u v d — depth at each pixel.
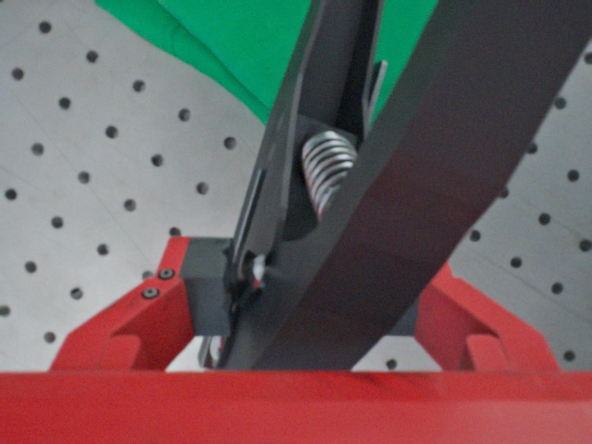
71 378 0.072
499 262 0.246
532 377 0.071
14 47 0.231
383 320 0.089
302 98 0.151
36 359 0.242
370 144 0.075
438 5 0.068
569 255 0.247
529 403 0.066
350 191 0.077
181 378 0.071
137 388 0.070
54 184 0.236
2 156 0.234
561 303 0.249
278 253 0.104
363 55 0.144
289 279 0.093
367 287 0.083
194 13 0.205
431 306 0.102
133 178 0.237
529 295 0.248
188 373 0.073
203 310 0.108
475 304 0.094
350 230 0.075
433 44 0.066
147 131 0.236
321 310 0.086
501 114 0.067
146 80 0.234
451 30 0.062
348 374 0.072
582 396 0.067
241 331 0.115
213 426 0.064
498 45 0.063
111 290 0.241
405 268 0.081
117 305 0.095
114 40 0.232
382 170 0.069
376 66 0.140
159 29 0.221
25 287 0.240
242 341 0.112
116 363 0.083
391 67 0.217
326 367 0.100
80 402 0.067
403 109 0.068
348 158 0.106
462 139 0.068
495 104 0.066
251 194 0.141
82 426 0.064
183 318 0.107
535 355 0.083
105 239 0.239
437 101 0.065
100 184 0.237
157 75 0.234
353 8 0.152
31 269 0.244
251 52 0.208
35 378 0.072
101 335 0.088
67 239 0.238
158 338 0.101
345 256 0.079
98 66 0.232
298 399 0.067
